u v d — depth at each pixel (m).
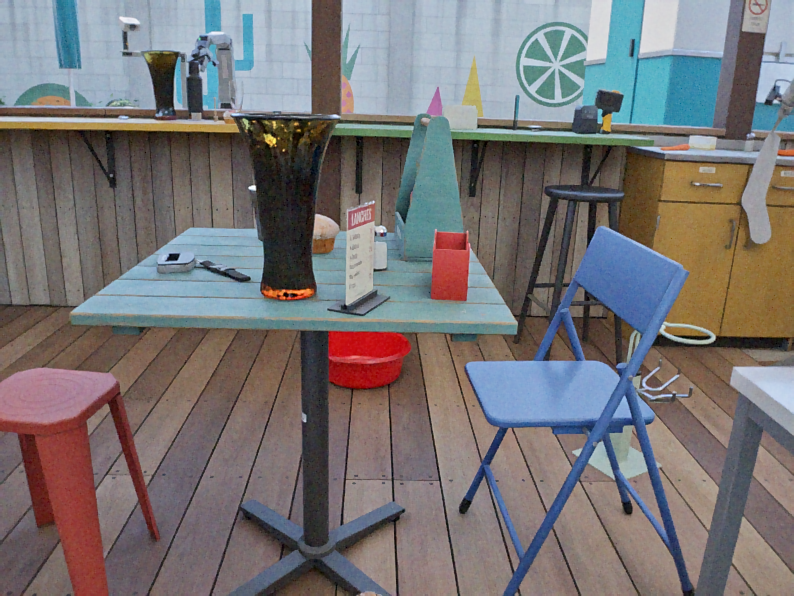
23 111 3.031
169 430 2.155
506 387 1.453
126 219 3.218
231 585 1.477
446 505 1.809
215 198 3.203
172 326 1.011
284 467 1.967
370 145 3.152
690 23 4.875
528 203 3.258
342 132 2.742
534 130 3.010
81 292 3.320
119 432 1.550
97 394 1.381
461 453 2.082
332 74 3.040
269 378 2.585
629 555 1.622
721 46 4.944
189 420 2.227
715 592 0.977
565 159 3.200
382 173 3.204
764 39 3.047
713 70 4.994
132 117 3.077
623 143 2.790
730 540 0.949
